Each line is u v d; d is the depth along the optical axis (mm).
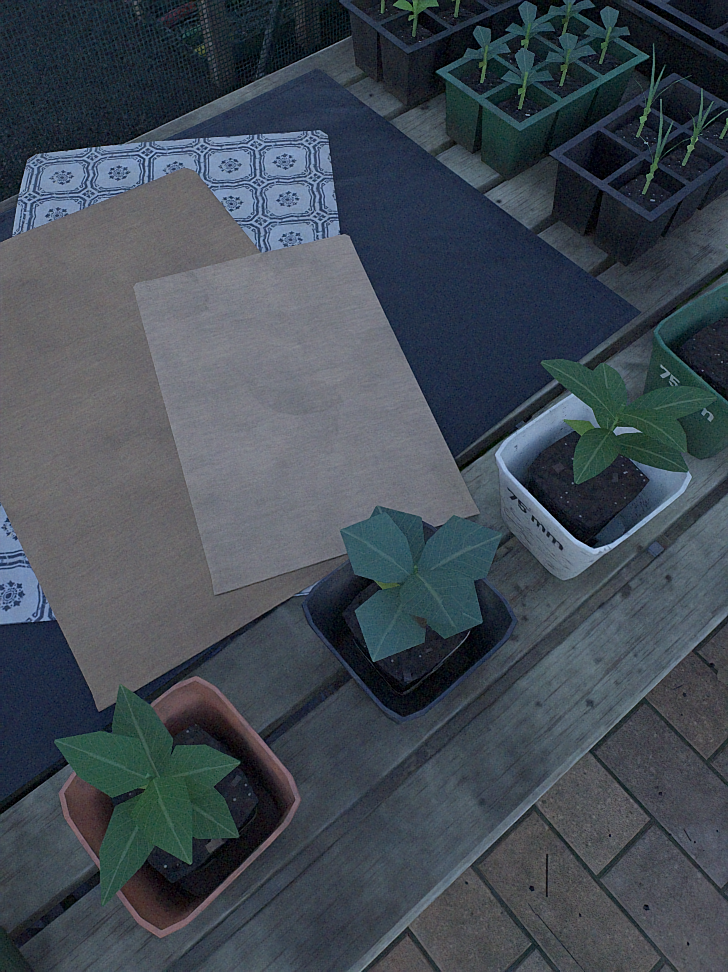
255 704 395
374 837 364
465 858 361
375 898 353
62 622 412
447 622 280
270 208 570
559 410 409
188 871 304
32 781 388
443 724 393
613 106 614
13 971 303
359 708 395
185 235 554
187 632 410
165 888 331
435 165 596
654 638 414
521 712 394
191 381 489
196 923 347
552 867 1033
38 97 617
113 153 599
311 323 513
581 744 386
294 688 399
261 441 467
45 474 456
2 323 513
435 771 380
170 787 260
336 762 381
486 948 986
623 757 1102
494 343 510
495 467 465
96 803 332
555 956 982
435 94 653
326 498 448
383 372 495
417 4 593
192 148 602
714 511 451
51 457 462
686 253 553
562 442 404
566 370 342
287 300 523
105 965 339
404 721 325
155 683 399
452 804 372
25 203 571
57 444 467
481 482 460
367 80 651
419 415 479
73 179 585
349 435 470
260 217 566
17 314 517
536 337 513
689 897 1016
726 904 1012
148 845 262
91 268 538
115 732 286
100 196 576
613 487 392
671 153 540
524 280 538
